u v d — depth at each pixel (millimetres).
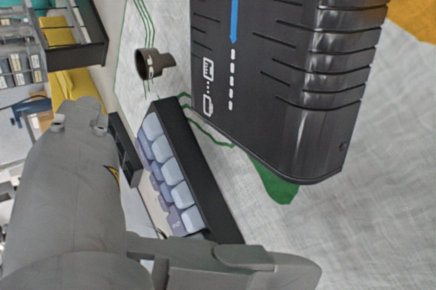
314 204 160
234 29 128
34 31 350
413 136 110
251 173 199
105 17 348
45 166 122
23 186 119
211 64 149
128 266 98
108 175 131
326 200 153
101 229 112
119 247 113
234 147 206
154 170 263
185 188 234
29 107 795
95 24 368
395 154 117
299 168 125
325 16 96
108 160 139
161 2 231
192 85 170
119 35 327
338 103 111
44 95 1073
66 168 124
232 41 132
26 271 88
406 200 119
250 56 125
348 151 134
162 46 249
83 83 470
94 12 361
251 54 124
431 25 96
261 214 202
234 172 215
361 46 104
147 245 134
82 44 366
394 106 113
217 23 137
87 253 95
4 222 2091
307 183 128
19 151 1402
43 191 114
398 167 118
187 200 231
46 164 122
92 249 105
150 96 302
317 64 103
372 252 139
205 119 169
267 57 117
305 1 97
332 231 155
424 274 121
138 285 93
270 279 144
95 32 377
